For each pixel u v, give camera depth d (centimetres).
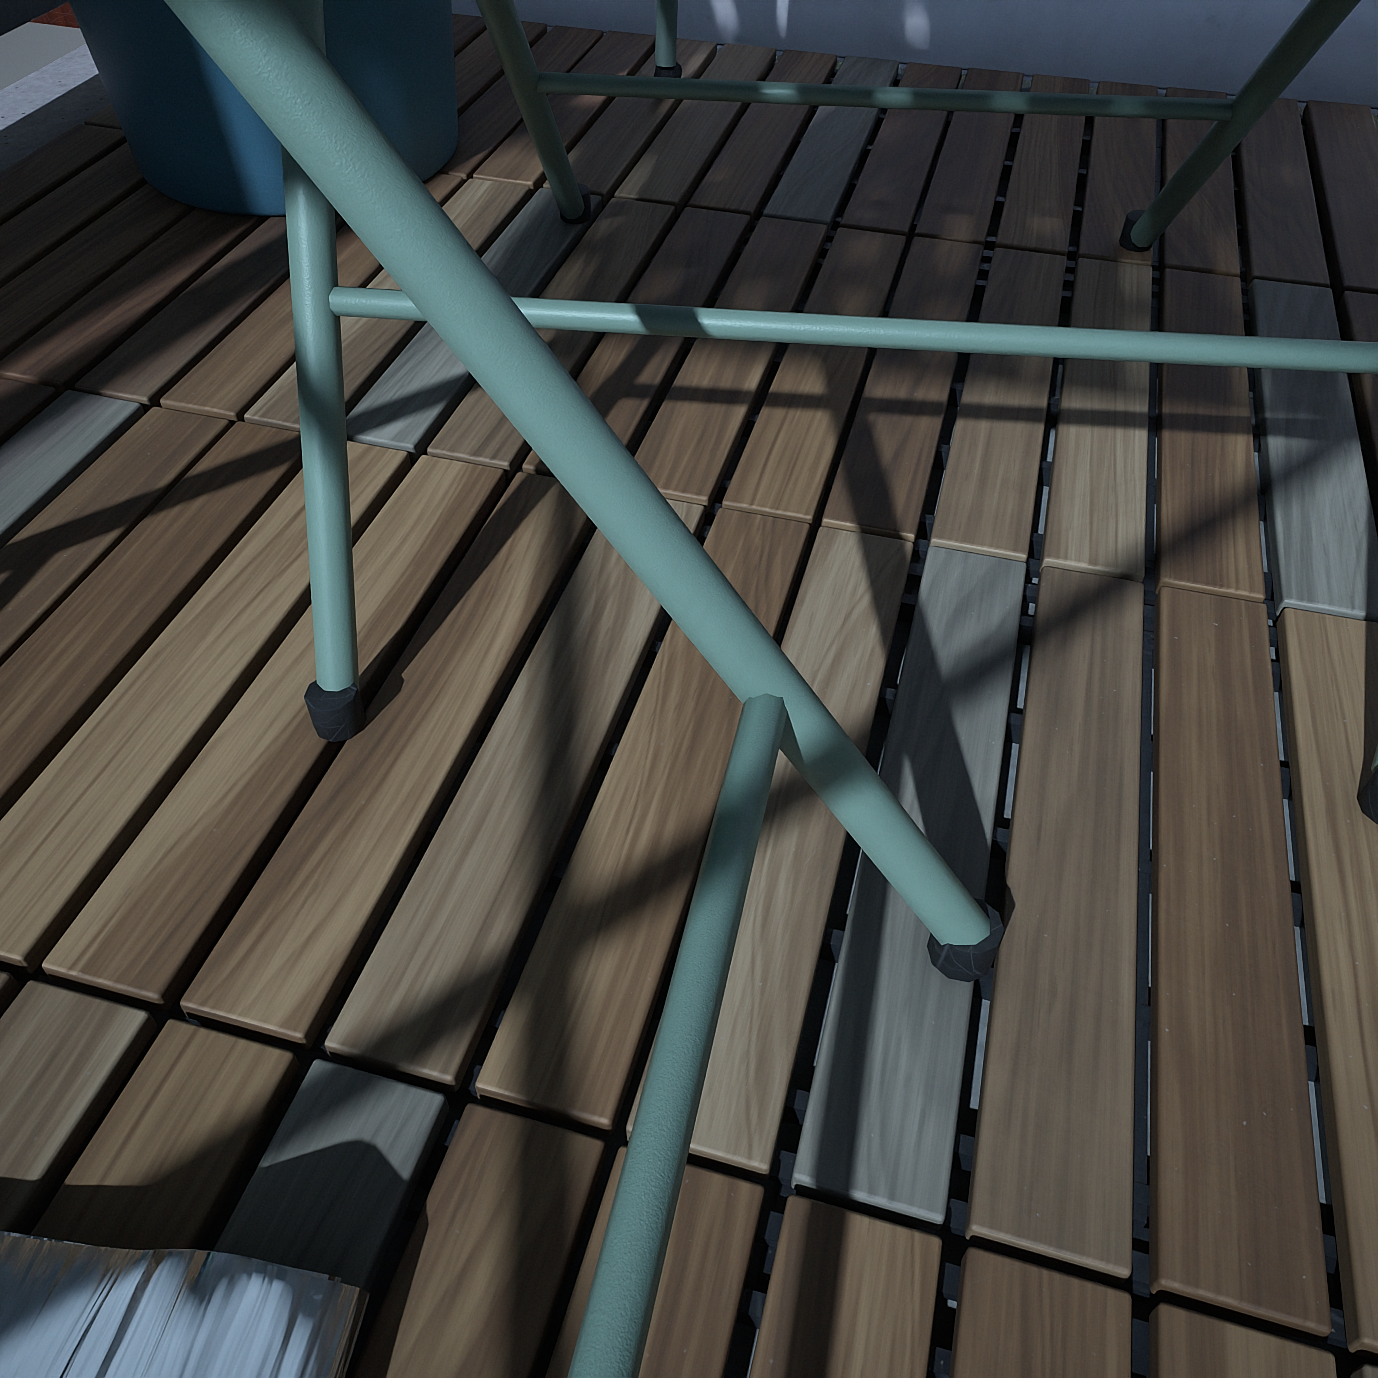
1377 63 91.9
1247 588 51.6
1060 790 43.8
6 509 54.9
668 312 39.1
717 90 58.5
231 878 40.9
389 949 39.0
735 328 39.0
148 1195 33.5
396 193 23.7
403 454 58.1
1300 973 41.1
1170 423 60.3
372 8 69.1
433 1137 35.2
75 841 41.9
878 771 47.2
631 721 46.0
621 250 73.0
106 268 70.9
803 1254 32.5
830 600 50.9
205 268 71.7
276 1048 36.6
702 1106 35.4
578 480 27.3
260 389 62.2
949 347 38.8
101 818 42.6
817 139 84.6
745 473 57.2
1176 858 41.7
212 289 69.2
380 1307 33.6
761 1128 34.9
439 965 38.6
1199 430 59.8
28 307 67.5
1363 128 85.9
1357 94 93.6
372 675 47.9
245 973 38.4
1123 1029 37.2
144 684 47.2
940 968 38.3
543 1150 34.5
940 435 63.2
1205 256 72.6
